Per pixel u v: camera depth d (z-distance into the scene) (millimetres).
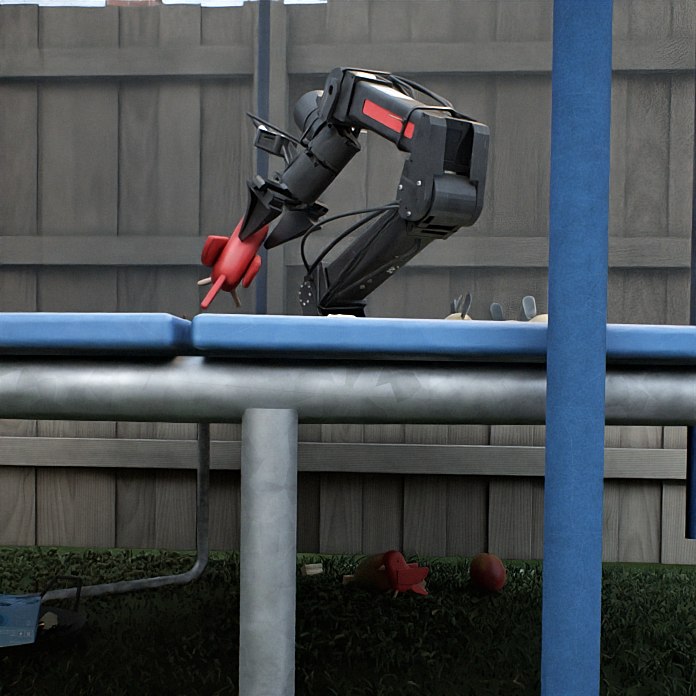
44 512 3308
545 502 549
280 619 562
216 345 545
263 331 548
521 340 574
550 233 546
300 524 3240
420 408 580
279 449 559
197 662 2080
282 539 561
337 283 1265
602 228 537
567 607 540
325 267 1329
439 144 1114
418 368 583
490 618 2432
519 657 2119
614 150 2613
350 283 1284
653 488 3146
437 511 3190
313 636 2255
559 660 541
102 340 549
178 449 3207
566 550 539
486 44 3097
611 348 584
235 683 1939
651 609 2536
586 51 531
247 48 3157
